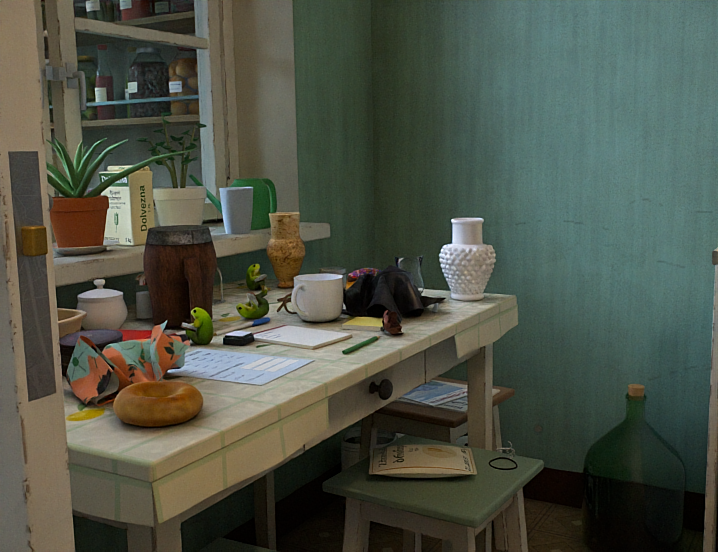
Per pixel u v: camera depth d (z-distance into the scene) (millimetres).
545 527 2366
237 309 1567
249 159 2383
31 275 572
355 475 1618
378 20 2597
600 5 2260
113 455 871
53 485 599
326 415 1130
